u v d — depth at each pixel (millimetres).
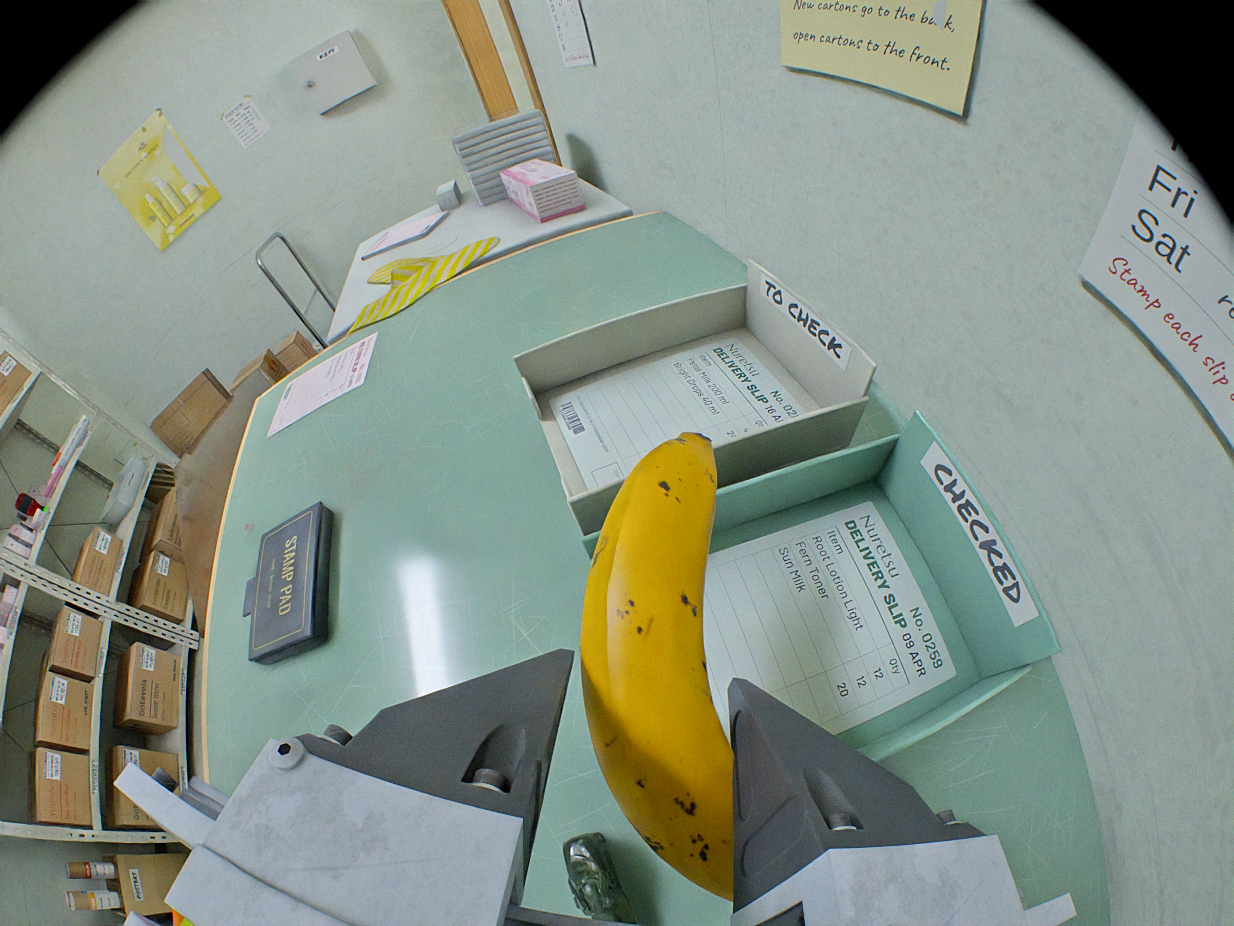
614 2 147
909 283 162
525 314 331
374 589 256
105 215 546
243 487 354
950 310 145
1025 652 119
